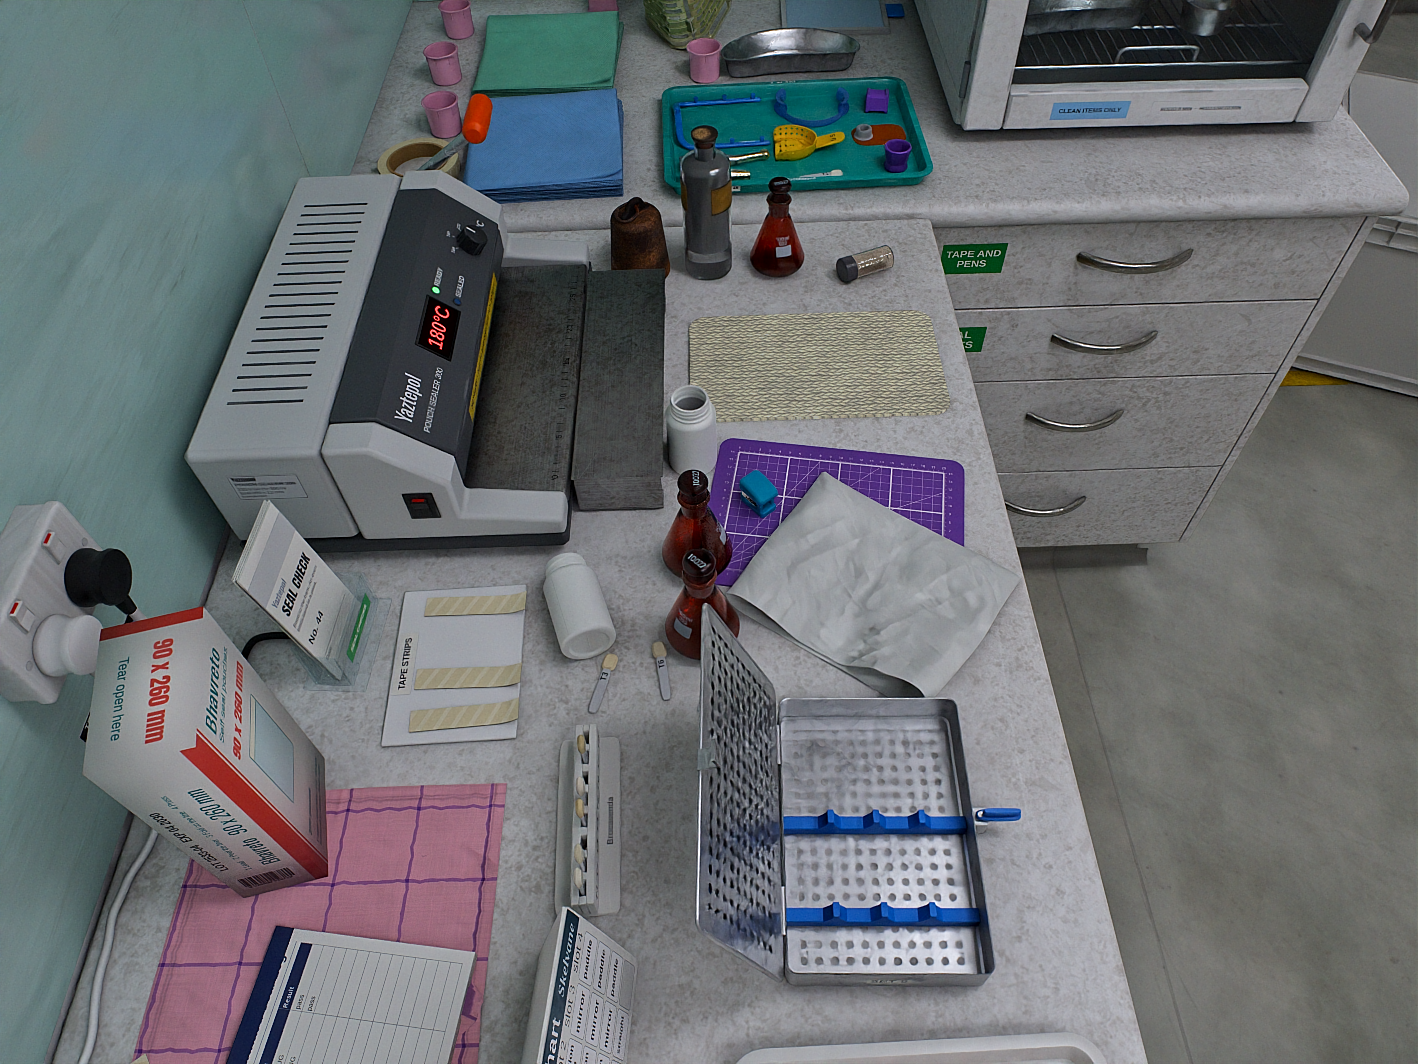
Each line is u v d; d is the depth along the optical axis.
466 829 0.751
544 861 0.735
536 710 0.812
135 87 0.804
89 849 0.715
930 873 0.722
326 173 1.212
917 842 0.736
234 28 0.979
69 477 0.708
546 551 0.911
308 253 0.950
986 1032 0.657
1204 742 1.720
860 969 0.683
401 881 0.728
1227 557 1.960
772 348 1.066
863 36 1.490
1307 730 1.729
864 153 1.290
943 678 0.798
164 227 0.844
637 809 0.758
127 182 0.790
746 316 1.099
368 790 0.772
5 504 0.642
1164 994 1.474
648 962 0.690
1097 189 1.237
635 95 1.399
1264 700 1.767
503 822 0.754
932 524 0.917
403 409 0.836
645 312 1.039
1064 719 1.754
